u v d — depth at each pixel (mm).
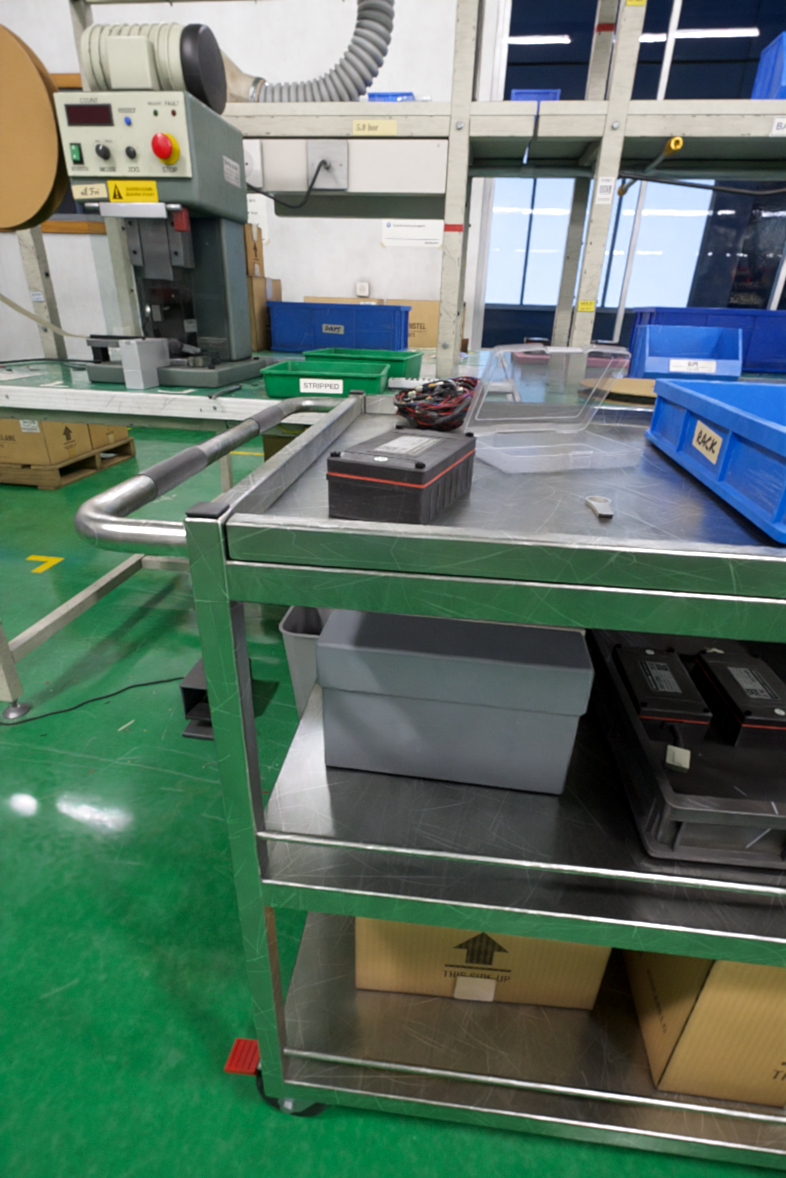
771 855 512
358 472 413
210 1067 784
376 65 1268
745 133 1081
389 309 1794
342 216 1548
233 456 3868
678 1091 638
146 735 1375
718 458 528
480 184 3750
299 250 4062
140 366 994
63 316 4490
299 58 3595
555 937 482
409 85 3578
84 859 1067
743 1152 603
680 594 337
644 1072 657
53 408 994
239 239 1148
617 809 572
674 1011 608
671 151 1080
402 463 409
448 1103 626
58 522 2644
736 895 491
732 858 509
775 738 637
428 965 695
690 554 326
